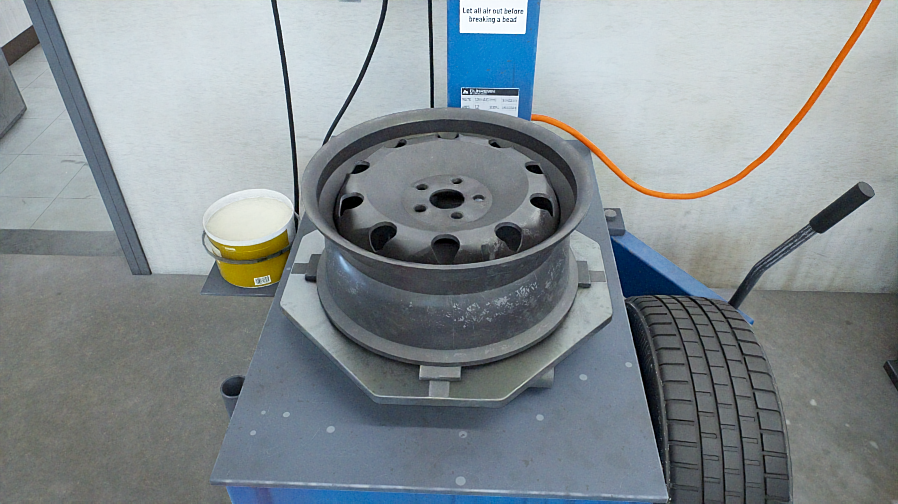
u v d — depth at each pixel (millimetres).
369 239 959
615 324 1183
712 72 1707
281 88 1789
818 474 1645
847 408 1797
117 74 1785
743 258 2080
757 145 1832
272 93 1800
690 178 1907
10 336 2015
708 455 1035
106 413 1797
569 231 927
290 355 1131
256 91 1798
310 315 1083
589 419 1028
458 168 1121
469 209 1043
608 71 1718
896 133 1790
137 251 2159
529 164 1096
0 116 2898
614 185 1934
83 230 2413
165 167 1965
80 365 1926
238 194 1523
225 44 1719
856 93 1725
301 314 1085
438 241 1223
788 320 2050
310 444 997
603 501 957
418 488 942
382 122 1175
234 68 1760
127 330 2032
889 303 2105
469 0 1294
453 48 1356
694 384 1082
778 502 1020
